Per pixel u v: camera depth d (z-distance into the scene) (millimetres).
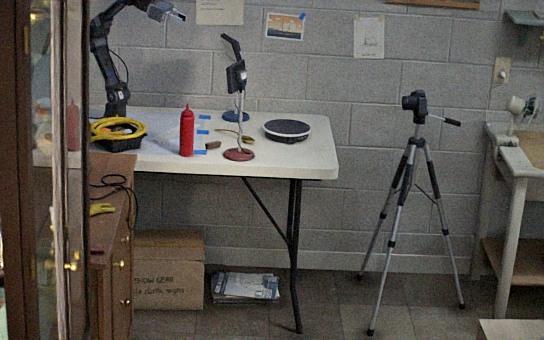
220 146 4124
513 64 4500
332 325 4363
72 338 2597
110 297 3332
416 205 4741
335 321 4396
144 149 4044
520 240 4731
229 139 4204
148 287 4356
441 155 4654
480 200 4693
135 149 4039
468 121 4595
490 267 4852
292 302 4255
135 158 3817
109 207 3371
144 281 4344
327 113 4573
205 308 4439
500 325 3035
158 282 4348
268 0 4385
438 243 4814
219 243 4797
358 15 4417
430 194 4722
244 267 4818
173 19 3972
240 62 3932
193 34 4434
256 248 4805
